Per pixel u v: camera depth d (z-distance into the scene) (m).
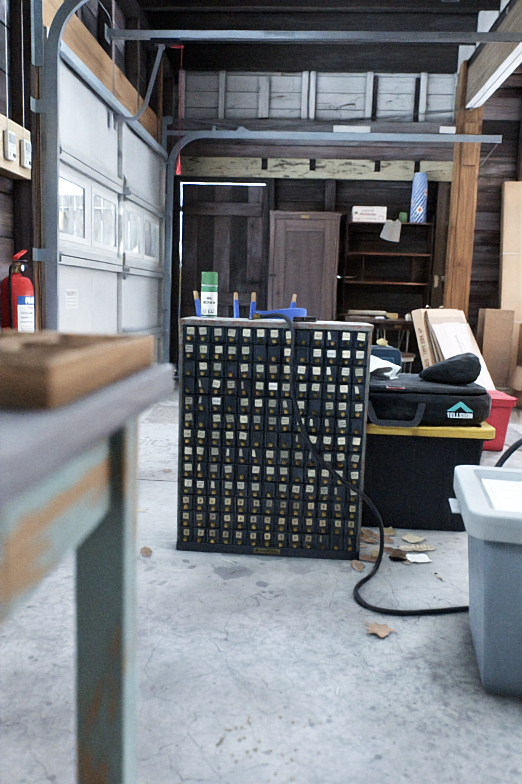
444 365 2.589
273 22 5.631
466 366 2.548
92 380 0.517
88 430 0.451
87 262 3.906
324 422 2.203
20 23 3.107
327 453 2.217
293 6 4.968
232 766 1.253
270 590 2.011
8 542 0.435
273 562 2.224
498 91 6.348
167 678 1.533
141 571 2.117
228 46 6.326
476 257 6.572
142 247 5.364
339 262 6.672
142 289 5.423
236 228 6.725
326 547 2.262
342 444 2.209
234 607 1.893
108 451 0.659
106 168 4.318
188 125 6.497
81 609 0.695
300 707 1.440
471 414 2.457
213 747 1.304
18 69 3.136
